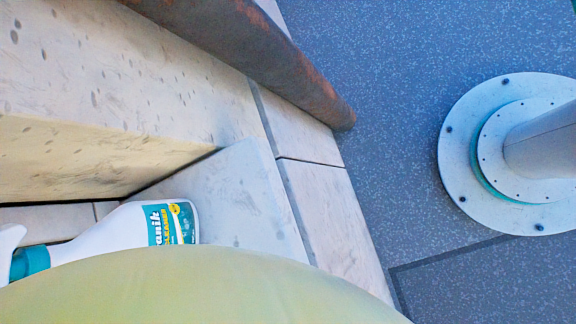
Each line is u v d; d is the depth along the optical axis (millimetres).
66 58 253
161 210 371
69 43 261
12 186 313
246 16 400
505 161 806
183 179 450
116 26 329
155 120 335
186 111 396
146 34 377
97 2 314
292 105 823
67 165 312
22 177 300
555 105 757
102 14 315
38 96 217
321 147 932
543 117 586
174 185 458
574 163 486
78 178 361
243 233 399
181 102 394
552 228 814
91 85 269
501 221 876
